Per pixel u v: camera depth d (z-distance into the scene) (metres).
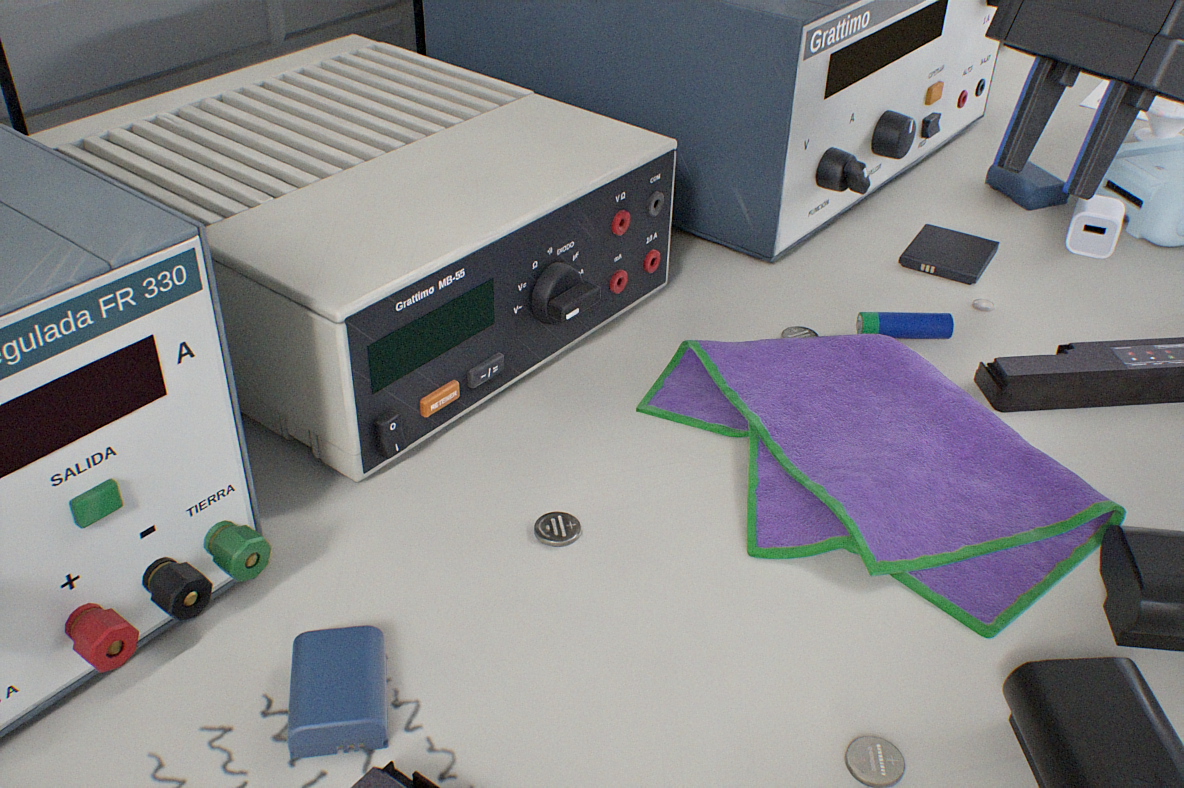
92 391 0.367
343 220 0.519
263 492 0.512
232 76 0.662
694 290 0.665
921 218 0.746
